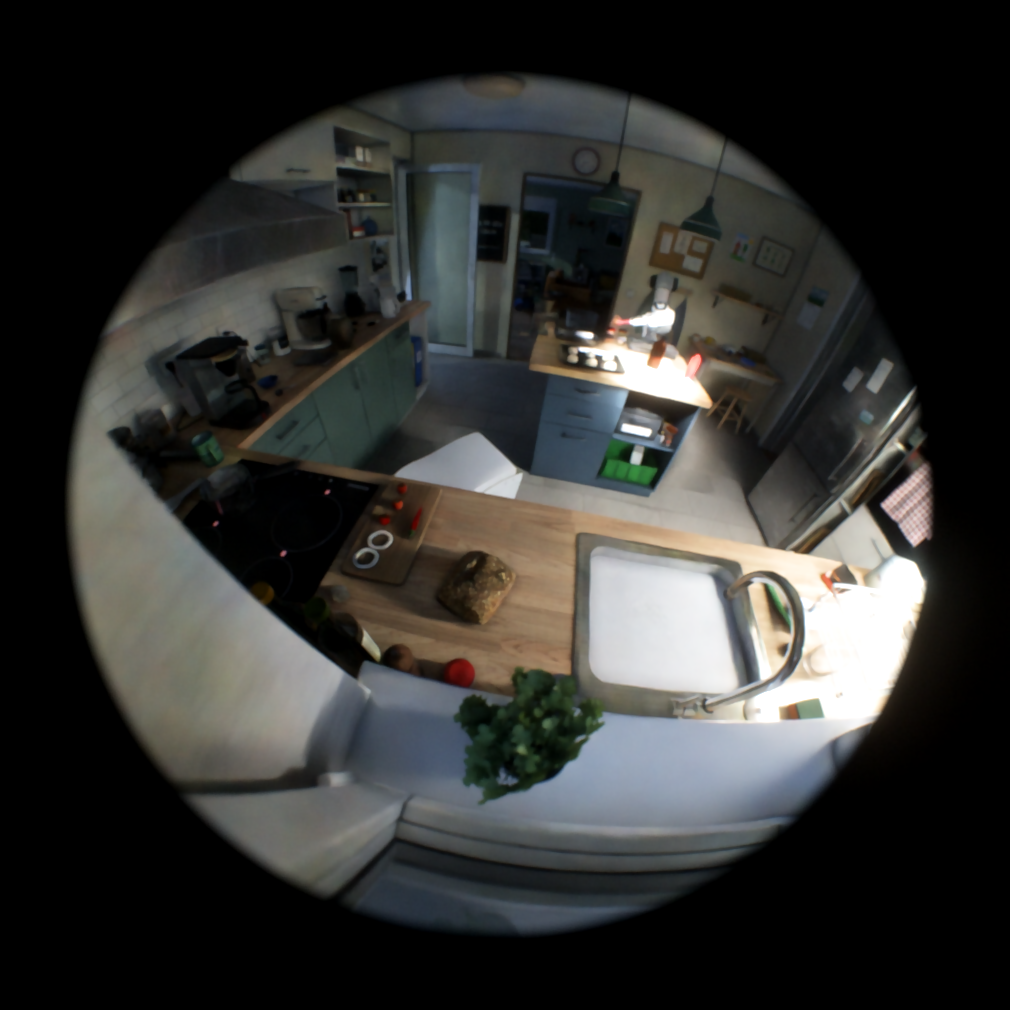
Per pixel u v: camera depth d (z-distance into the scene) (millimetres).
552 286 5211
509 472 1692
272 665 193
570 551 848
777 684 363
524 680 300
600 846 220
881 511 1190
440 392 3196
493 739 262
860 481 1399
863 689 568
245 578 694
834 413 1537
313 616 390
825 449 1606
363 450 2099
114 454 81
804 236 2086
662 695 598
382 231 2135
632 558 880
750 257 2443
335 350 1686
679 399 1651
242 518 818
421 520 858
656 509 2273
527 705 298
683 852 210
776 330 2868
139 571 97
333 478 958
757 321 2882
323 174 1229
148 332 928
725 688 642
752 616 732
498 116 1756
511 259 3051
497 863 206
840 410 1486
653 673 671
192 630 126
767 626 714
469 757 244
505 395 3247
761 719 544
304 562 747
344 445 1855
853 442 1380
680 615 777
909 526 971
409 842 214
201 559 131
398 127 1975
